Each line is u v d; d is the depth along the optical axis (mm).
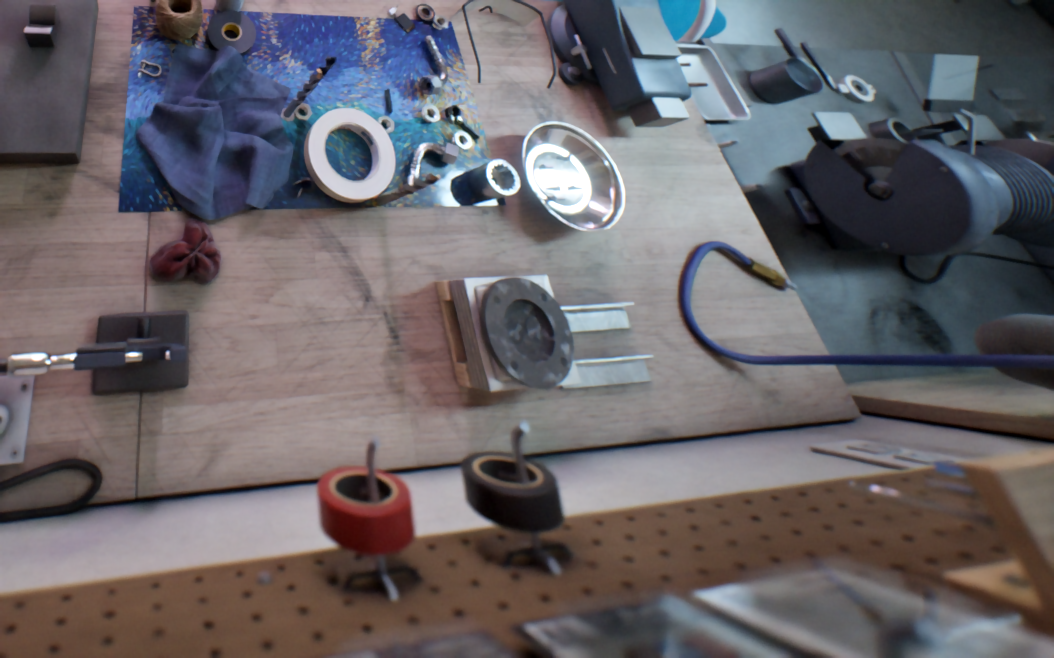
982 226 666
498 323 555
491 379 539
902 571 274
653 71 760
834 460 514
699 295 687
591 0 835
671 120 744
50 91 628
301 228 644
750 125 979
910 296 848
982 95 1136
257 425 533
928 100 695
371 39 811
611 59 793
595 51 822
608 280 676
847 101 1056
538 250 681
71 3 696
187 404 532
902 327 817
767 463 515
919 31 2464
